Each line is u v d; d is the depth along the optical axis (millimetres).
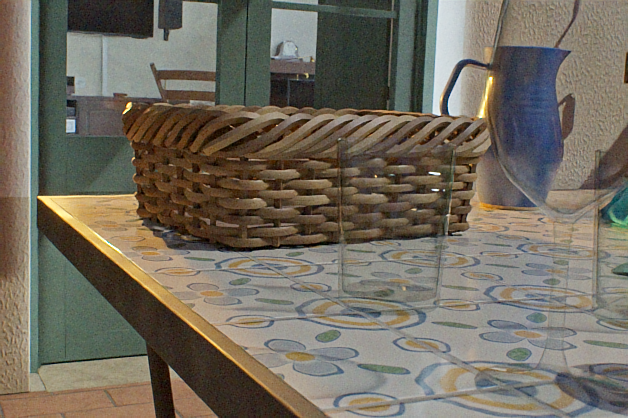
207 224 707
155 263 636
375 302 544
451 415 357
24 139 2395
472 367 421
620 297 587
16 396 2443
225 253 685
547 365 429
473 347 455
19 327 2451
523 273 654
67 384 2542
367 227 755
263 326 479
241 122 673
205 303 525
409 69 3120
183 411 2381
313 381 391
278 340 453
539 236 836
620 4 3230
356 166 737
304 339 457
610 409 371
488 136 819
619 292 602
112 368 2699
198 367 462
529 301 564
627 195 932
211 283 579
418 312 524
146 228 789
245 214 691
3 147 2374
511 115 1002
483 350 450
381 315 513
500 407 368
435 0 3078
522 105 1000
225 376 424
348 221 745
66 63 2616
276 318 497
